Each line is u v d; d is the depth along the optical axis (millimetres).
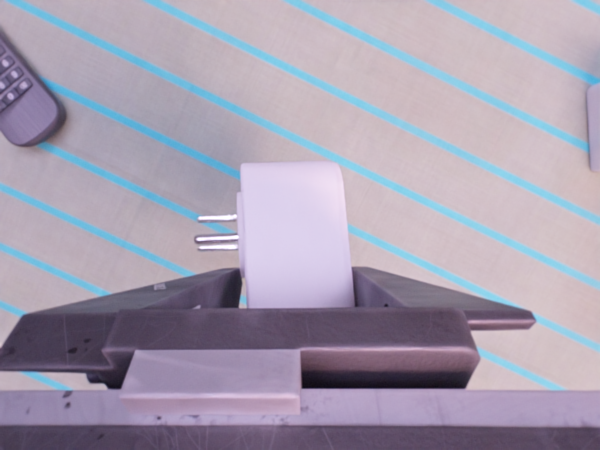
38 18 288
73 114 295
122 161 298
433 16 284
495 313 62
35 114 278
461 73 288
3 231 306
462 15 283
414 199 298
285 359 52
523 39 285
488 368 312
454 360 54
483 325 62
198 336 55
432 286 93
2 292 311
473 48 286
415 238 302
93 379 61
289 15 285
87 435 50
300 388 54
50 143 298
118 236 305
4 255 308
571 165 294
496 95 289
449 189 297
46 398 55
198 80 291
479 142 293
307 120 293
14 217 304
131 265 307
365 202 299
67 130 296
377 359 55
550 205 298
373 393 54
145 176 299
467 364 55
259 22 286
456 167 295
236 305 151
